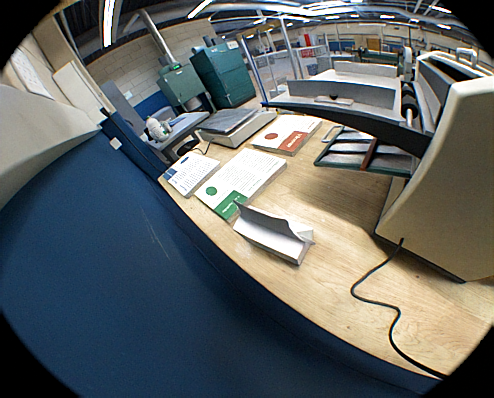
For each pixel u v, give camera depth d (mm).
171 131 1056
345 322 213
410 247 211
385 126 149
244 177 540
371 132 172
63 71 263
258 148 676
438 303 127
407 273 217
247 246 411
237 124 671
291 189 483
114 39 998
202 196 549
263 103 2240
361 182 412
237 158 625
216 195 528
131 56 1748
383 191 366
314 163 333
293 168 536
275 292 311
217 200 512
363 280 258
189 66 2273
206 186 576
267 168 532
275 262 359
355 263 290
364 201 373
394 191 254
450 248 122
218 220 498
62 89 319
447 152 78
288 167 547
